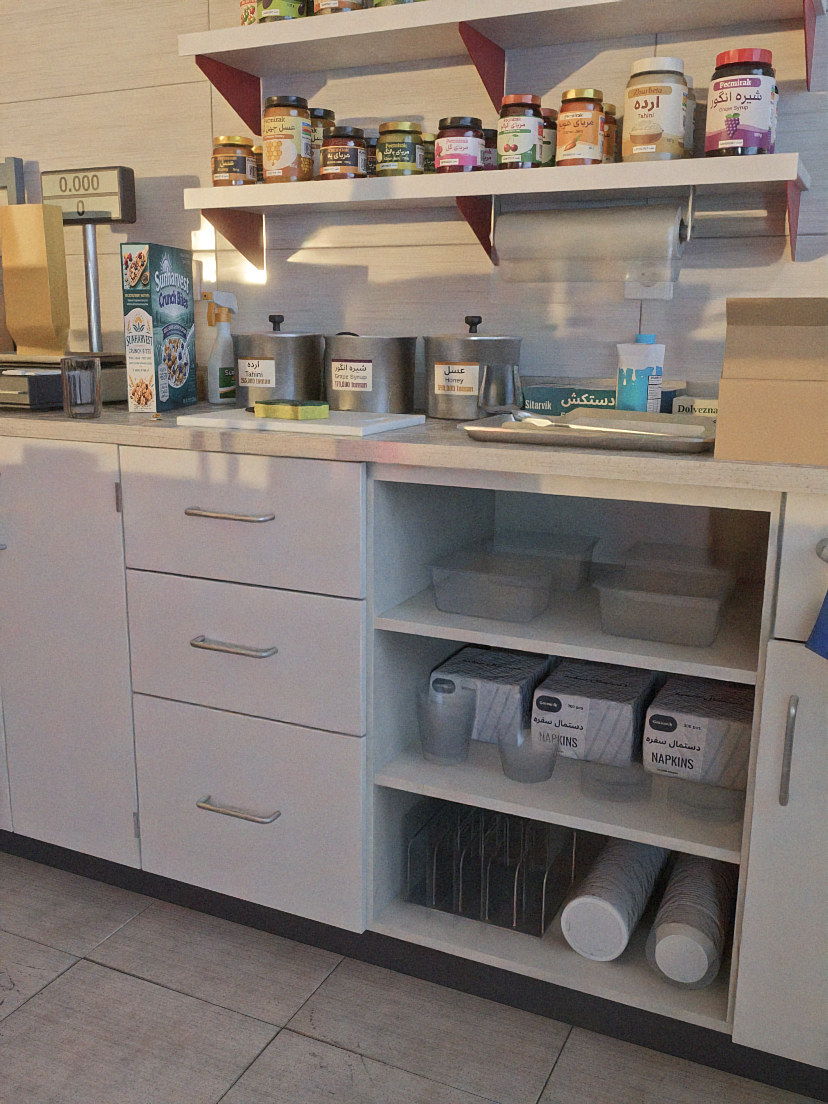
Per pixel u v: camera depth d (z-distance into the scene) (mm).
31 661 1835
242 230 2010
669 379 1790
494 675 1710
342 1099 1422
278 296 2095
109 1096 1424
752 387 1249
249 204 1807
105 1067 1480
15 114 2294
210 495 1592
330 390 1868
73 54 2197
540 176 1578
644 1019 1520
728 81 1451
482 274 1900
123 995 1639
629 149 1533
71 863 1993
